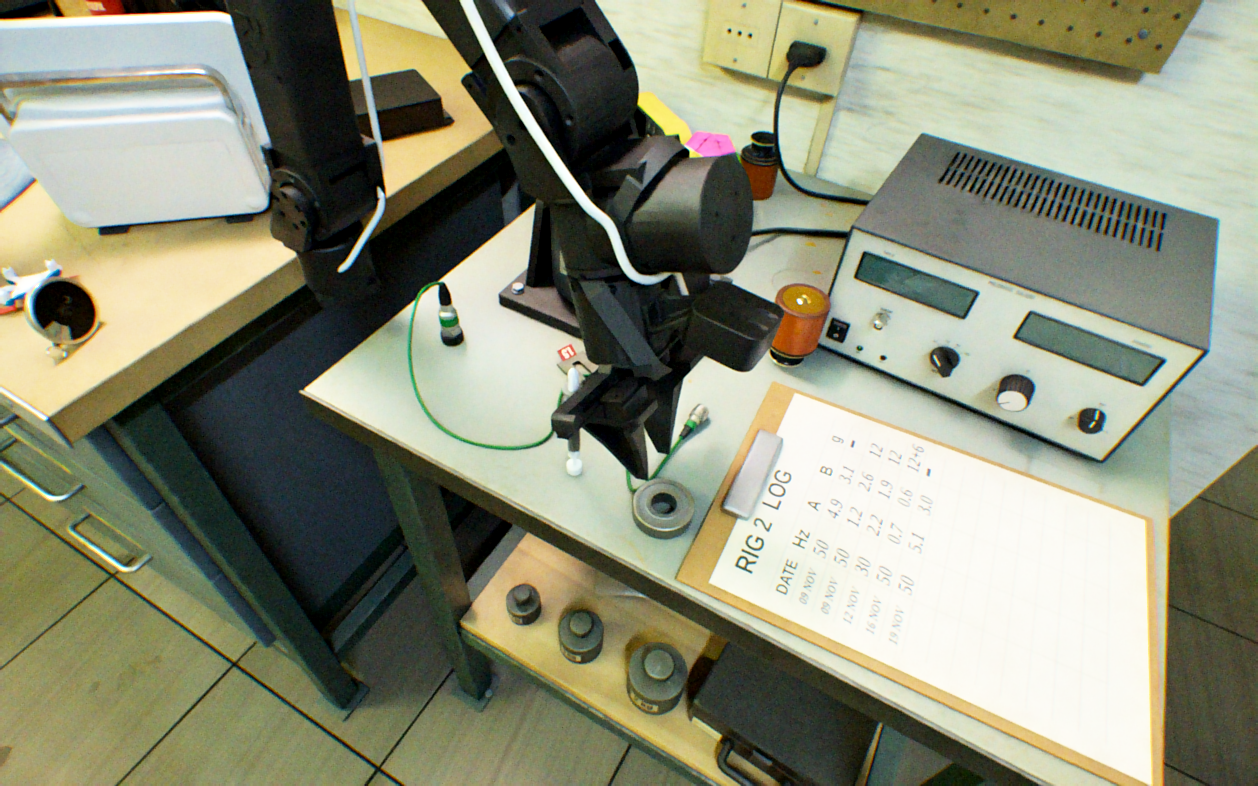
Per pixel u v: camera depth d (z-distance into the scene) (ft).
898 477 1.827
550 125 1.136
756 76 2.792
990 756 1.383
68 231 2.206
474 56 1.175
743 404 2.001
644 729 2.877
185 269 2.103
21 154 1.948
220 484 2.617
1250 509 5.063
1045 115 2.382
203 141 2.042
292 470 2.938
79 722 3.758
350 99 1.643
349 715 3.843
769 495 1.770
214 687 3.912
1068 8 2.102
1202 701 4.093
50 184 2.038
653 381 1.621
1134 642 1.541
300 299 2.409
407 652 4.095
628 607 3.240
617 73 1.195
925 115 2.571
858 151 2.780
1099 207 1.947
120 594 4.260
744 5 2.546
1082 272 1.734
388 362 2.056
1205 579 4.653
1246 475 5.279
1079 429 1.799
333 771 3.650
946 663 1.491
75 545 4.473
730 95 2.897
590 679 3.006
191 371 2.139
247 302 2.082
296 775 3.630
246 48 1.491
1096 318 1.648
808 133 2.835
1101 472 1.885
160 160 2.058
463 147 2.681
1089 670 1.494
